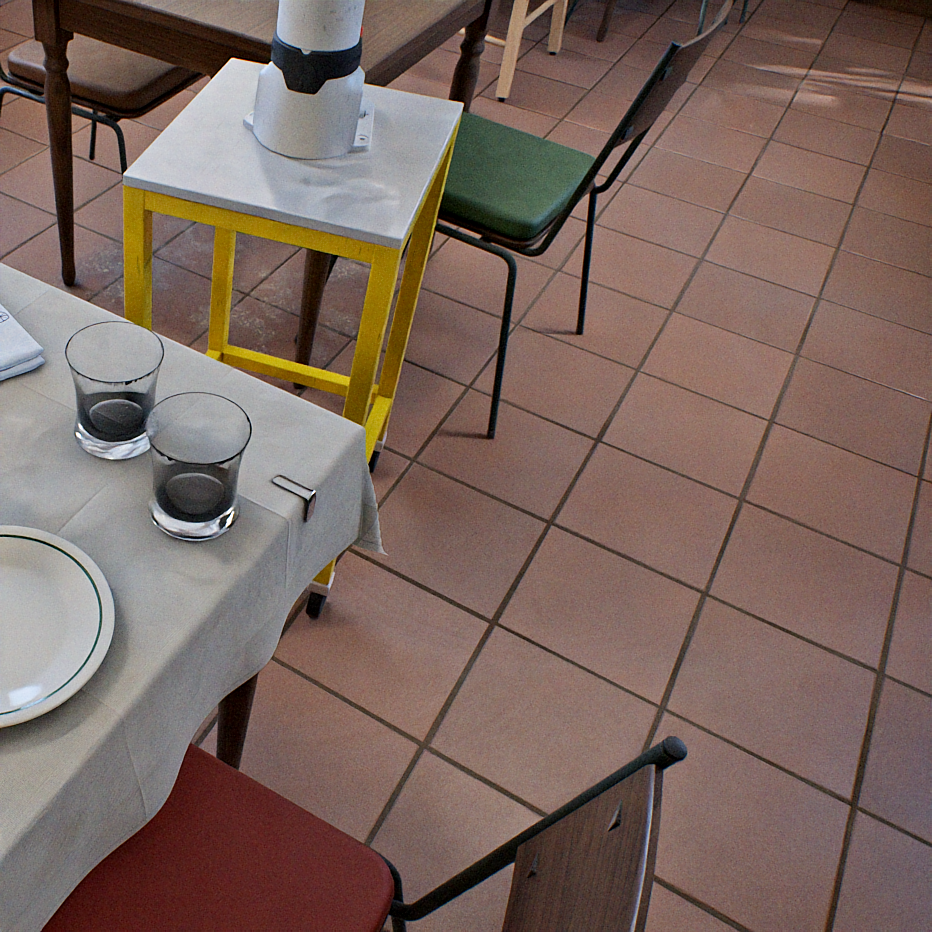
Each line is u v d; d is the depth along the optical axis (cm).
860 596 183.3
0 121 308.9
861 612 180.6
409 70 349.3
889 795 154.4
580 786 153.6
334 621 174.7
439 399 219.8
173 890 93.9
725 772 156.2
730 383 227.7
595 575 184.6
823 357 236.3
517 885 77.0
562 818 74.9
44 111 315.0
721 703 165.4
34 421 97.4
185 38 184.1
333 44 125.6
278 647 170.3
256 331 235.3
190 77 237.6
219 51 181.5
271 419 98.9
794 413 220.7
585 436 212.8
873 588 184.8
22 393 100.3
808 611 180.2
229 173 131.1
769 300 253.0
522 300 248.8
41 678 75.2
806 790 154.5
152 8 178.9
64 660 76.3
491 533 191.3
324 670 167.3
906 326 247.1
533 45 370.5
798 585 184.6
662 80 160.0
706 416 218.9
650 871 61.2
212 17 176.3
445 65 353.6
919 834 150.0
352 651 170.3
